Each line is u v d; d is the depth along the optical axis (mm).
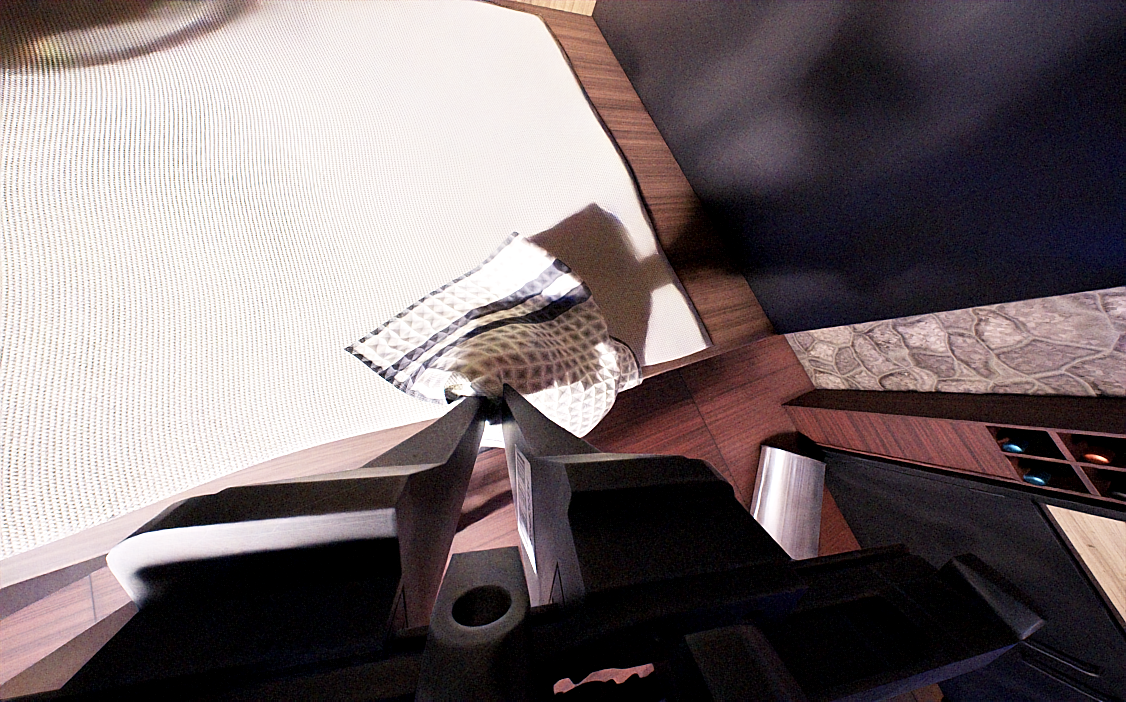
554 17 275
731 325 223
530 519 66
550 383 129
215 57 169
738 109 206
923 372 1079
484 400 98
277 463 125
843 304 190
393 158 183
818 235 190
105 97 147
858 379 1268
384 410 140
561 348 152
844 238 178
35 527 101
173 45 164
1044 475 741
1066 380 825
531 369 123
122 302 125
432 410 146
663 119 262
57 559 101
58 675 150
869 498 1113
